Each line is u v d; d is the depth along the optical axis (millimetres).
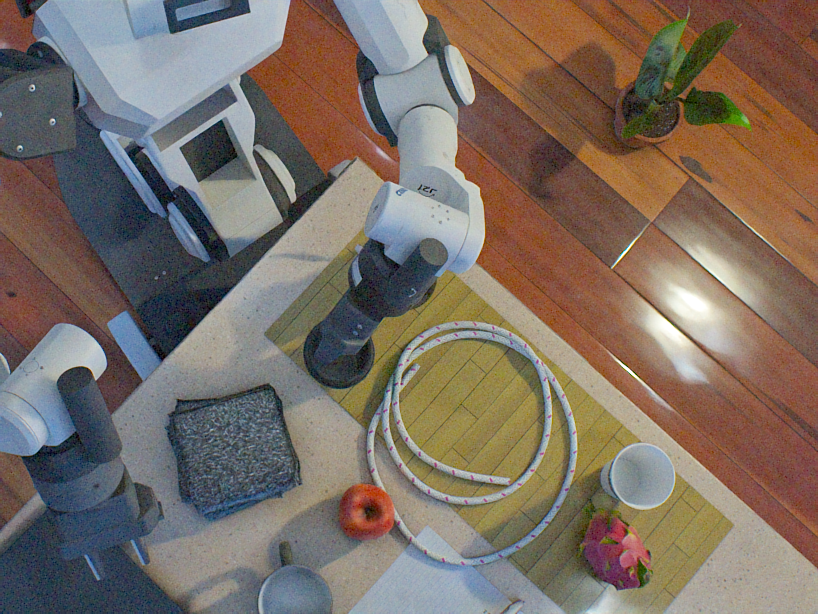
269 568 1644
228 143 1987
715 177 2709
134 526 1281
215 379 1713
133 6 1308
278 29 1472
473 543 1650
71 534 1270
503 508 1661
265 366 1717
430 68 1578
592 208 2693
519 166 2720
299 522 1660
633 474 1663
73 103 1423
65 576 1631
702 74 2773
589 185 2707
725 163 2717
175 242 2509
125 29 1418
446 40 1623
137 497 1304
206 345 1725
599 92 2763
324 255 1758
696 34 2799
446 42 1618
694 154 2723
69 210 2528
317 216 1773
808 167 2713
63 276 2663
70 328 1222
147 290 2483
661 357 2605
